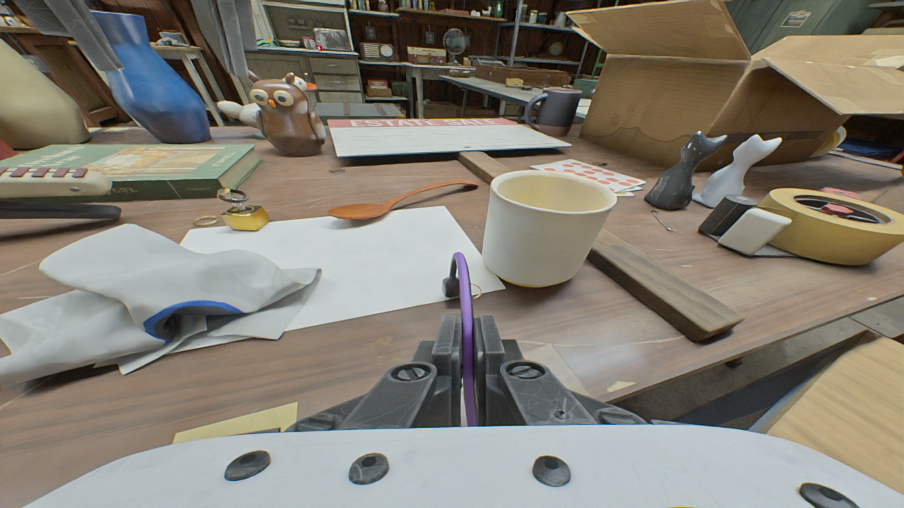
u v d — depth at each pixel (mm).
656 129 536
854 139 2013
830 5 1737
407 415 55
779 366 954
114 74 409
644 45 484
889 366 288
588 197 225
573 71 4153
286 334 187
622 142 605
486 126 664
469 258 267
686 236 328
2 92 381
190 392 154
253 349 177
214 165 352
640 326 211
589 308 223
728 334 210
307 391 158
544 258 201
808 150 616
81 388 152
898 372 283
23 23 2266
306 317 199
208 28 117
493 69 1938
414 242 284
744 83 415
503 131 631
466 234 303
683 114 489
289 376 164
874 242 266
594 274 259
